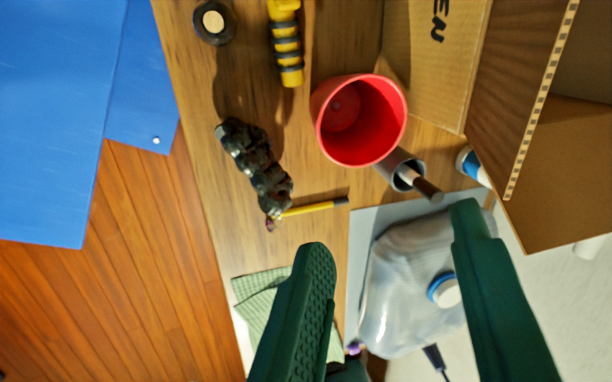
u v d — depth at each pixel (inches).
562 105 13.06
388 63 14.18
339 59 14.39
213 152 14.84
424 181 13.50
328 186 17.80
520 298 2.99
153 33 34.83
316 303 5.20
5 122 15.26
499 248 3.51
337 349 25.90
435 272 19.03
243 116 14.41
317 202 18.14
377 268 19.24
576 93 14.16
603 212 9.80
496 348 2.79
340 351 26.14
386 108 13.59
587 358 18.67
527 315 2.84
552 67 5.00
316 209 17.82
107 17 14.41
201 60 12.77
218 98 13.70
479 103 8.68
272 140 15.41
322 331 5.08
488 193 22.19
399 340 21.59
